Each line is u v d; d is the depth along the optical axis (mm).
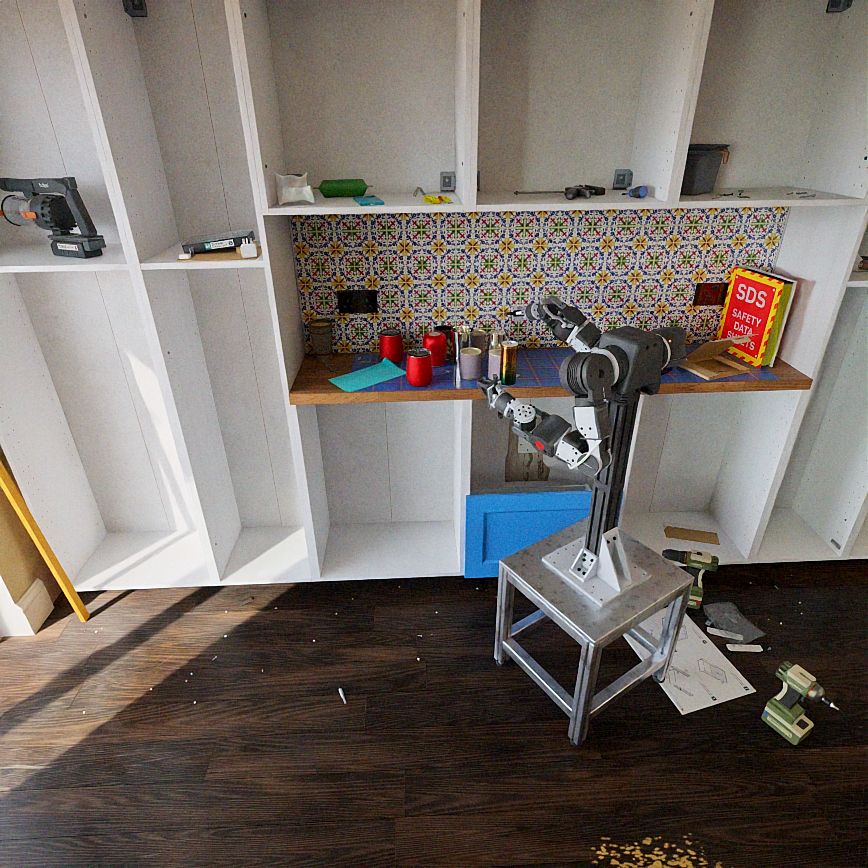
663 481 2609
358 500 2576
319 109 1843
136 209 1700
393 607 2314
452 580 2446
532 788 1683
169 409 1938
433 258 2102
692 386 1978
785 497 2687
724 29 1793
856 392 2294
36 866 1518
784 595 2352
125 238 1672
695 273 2176
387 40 1764
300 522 2619
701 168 1771
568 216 2054
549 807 1636
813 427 2510
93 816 1627
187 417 2032
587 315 2234
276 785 1698
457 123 1794
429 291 2159
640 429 2471
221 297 2114
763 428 2253
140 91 1750
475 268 2126
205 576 2340
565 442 1440
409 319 2207
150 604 2341
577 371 1361
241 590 2406
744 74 1854
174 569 2379
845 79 1778
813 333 1981
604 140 1926
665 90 1682
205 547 2224
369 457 2472
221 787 1694
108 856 1537
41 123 1824
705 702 1925
